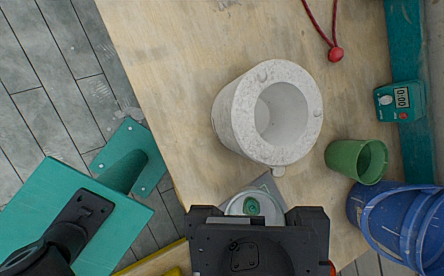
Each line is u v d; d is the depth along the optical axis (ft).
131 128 3.340
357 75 1.331
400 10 1.257
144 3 0.866
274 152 0.741
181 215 3.893
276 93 0.885
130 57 0.874
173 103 0.958
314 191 1.329
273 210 0.930
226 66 1.023
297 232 0.456
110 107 3.262
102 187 1.168
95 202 1.136
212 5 0.963
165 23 0.904
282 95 0.868
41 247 0.795
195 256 0.599
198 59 0.972
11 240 1.054
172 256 3.255
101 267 1.220
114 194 1.194
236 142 0.716
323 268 0.524
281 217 0.785
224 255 0.468
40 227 1.090
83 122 3.162
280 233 0.463
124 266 3.647
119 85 3.267
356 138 1.400
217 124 0.895
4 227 1.037
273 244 0.458
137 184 3.511
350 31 1.266
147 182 3.564
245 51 1.048
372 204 1.198
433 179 1.447
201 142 1.028
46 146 3.040
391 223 1.112
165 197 3.745
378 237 1.217
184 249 3.311
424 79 1.277
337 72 1.271
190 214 0.564
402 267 2.083
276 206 0.831
